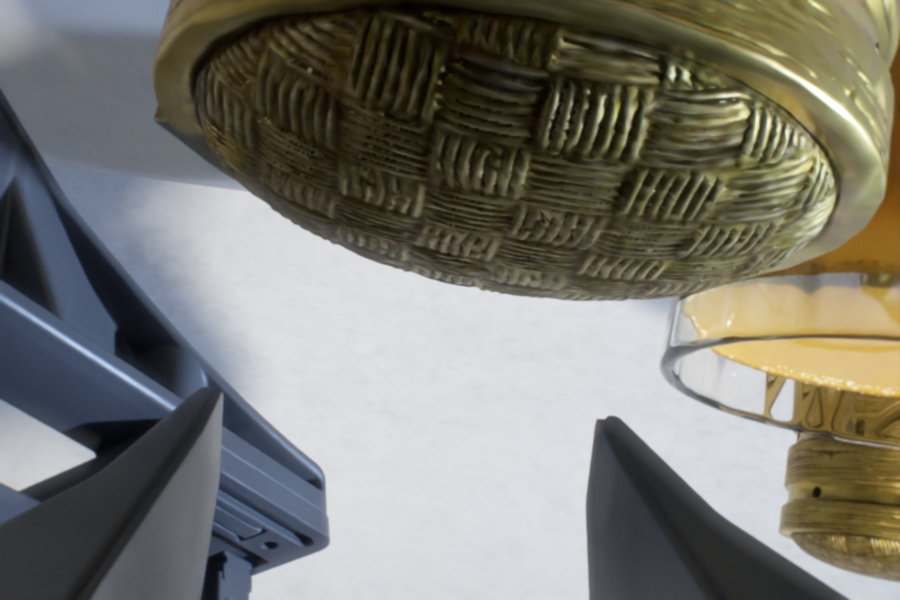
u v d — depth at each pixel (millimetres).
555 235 98
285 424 606
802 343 210
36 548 91
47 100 469
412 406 600
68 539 93
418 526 582
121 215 653
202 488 123
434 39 82
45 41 413
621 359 593
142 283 640
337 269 627
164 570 108
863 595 546
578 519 573
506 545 574
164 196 653
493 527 577
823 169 92
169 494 108
